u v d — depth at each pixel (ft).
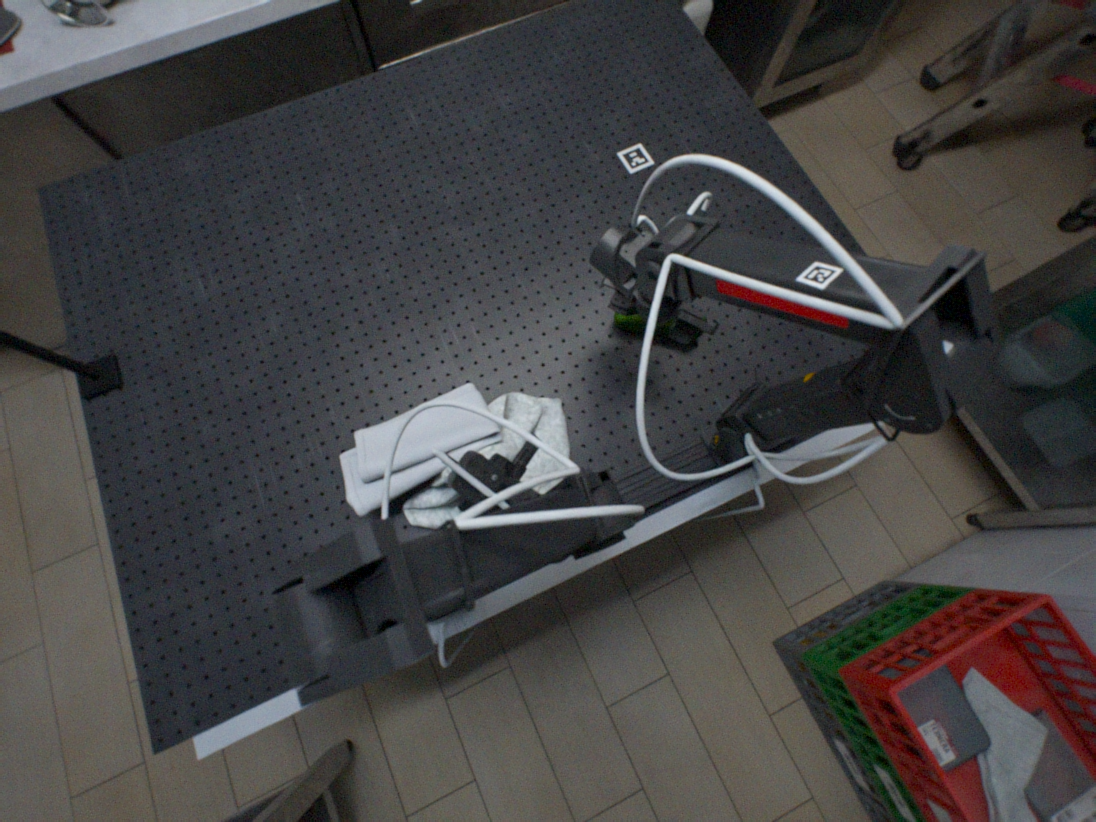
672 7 3.411
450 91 3.205
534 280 2.811
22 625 4.676
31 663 4.583
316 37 3.483
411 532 2.418
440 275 2.822
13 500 5.009
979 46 5.857
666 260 1.543
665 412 2.587
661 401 2.604
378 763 4.347
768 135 3.096
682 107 3.161
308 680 0.994
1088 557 3.505
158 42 2.946
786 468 2.511
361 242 2.905
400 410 2.595
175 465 2.516
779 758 4.347
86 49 2.889
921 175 6.100
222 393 2.650
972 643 3.128
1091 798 3.288
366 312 2.757
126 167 3.043
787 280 1.320
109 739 4.406
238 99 3.621
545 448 1.493
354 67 3.780
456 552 1.074
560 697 4.488
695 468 2.435
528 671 4.550
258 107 3.732
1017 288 3.617
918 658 3.220
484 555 1.134
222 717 2.194
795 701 4.477
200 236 2.901
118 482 2.492
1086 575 3.304
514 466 1.983
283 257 2.859
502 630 4.649
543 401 2.565
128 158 3.063
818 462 5.091
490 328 2.727
